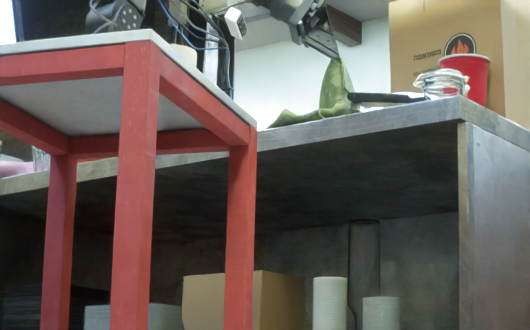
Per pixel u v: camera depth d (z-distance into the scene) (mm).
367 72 7123
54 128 1840
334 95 1954
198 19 3088
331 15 6950
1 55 1464
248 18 2043
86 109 1720
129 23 1680
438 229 2448
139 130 1368
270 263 2735
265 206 2432
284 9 2019
